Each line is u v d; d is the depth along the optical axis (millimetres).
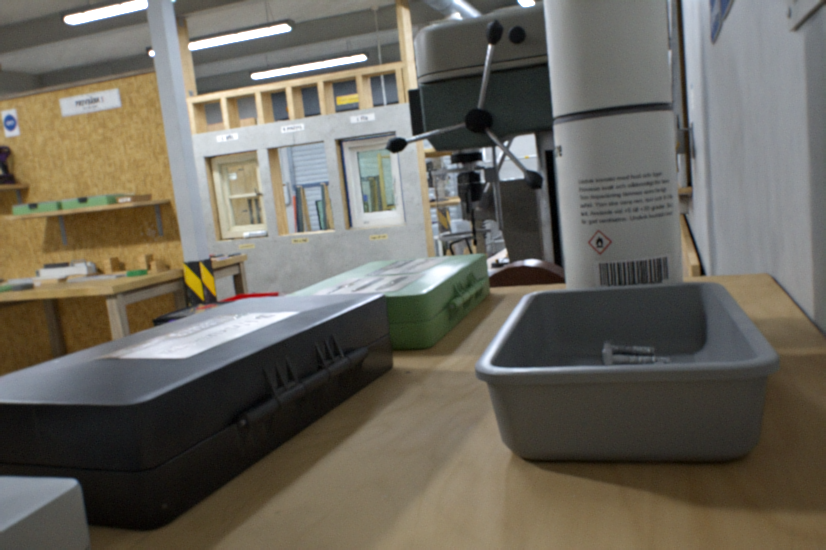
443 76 1320
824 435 242
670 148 389
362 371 356
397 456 265
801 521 189
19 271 4403
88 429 226
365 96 5477
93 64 8494
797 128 416
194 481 239
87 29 6246
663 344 358
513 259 1860
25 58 7860
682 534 189
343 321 340
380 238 5563
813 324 405
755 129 602
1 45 6577
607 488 221
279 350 289
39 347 4447
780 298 462
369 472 253
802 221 418
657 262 388
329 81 5578
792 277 465
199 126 6011
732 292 497
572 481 228
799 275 439
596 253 393
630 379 222
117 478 225
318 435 297
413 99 1381
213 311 386
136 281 3620
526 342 322
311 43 7562
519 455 247
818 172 367
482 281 545
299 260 5822
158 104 3893
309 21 7530
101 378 256
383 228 5542
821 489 205
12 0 5783
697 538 187
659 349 357
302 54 9331
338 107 9862
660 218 386
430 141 1365
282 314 350
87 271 4089
